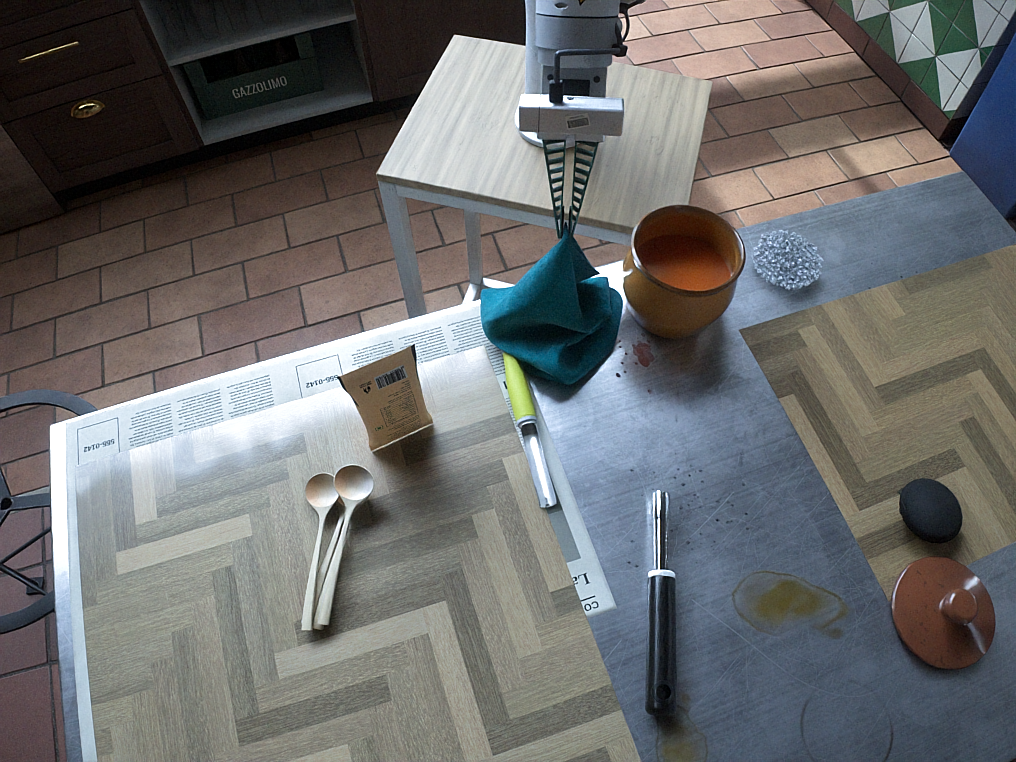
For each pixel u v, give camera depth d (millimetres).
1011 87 1887
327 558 715
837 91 2386
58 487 766
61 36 1674
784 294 879
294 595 704
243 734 637
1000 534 716
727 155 2222
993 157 2046
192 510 750
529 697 653
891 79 2377
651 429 790
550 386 820
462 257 2029
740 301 875
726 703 646
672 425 792
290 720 644
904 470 757
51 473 775
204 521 744
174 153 2117
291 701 653
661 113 1092
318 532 725
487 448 781
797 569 708
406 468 771
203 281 2009
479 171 1033
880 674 652
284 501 754
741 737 630
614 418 798
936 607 661
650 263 835
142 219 2143
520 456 776
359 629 687
